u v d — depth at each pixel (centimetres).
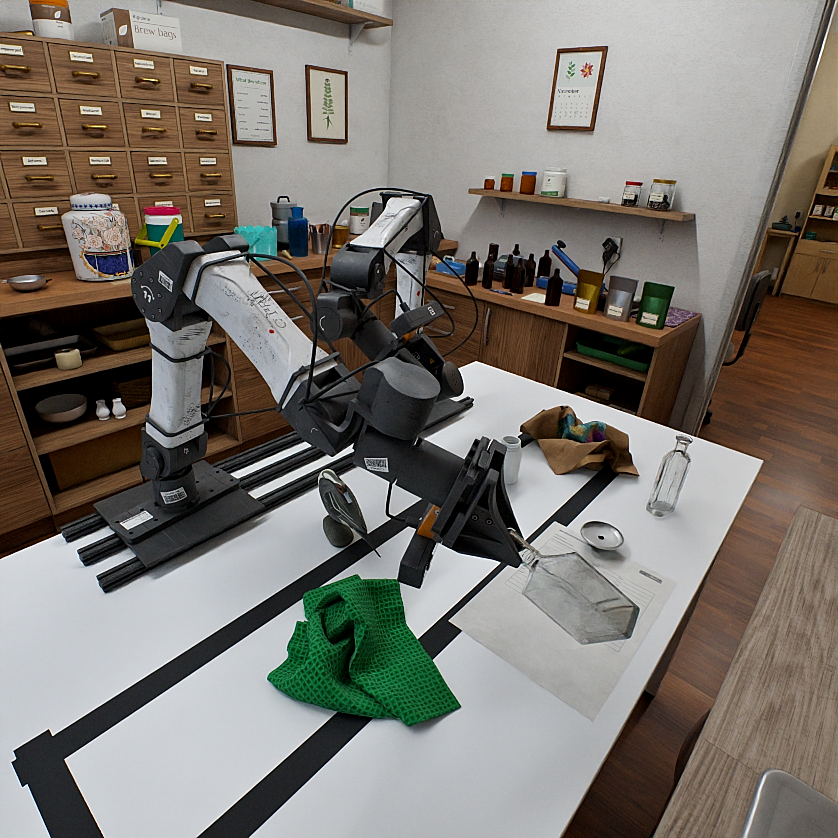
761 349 448.3
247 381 233.0
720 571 197.1
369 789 50.2
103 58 175.3
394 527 85.9
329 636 62.1
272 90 249.5
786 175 626.4
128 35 183.6
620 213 237.3
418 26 275.5
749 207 202.7
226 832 46.0
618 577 78.1
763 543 213.2
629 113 221.0
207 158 213.9
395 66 293.7
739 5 183.6
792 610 64.2
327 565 77.3
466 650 65.3
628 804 122.6
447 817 48.3
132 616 66.8
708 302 224.2
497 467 53.8
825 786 45.2
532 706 58.9
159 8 204.1
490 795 50.2
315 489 94.1
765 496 244.4
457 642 66.3
